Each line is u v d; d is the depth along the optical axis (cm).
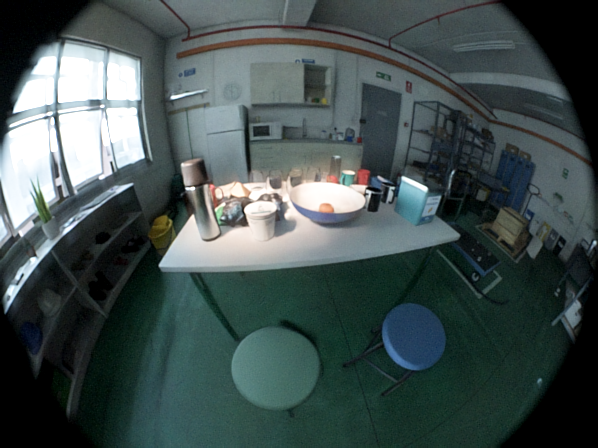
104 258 103.7
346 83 228.6
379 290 117.5
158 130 198.5
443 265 132.7
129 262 119.1
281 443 35.8
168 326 84.7
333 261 47.7
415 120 270.7
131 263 118.6
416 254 150.3
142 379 47.6
